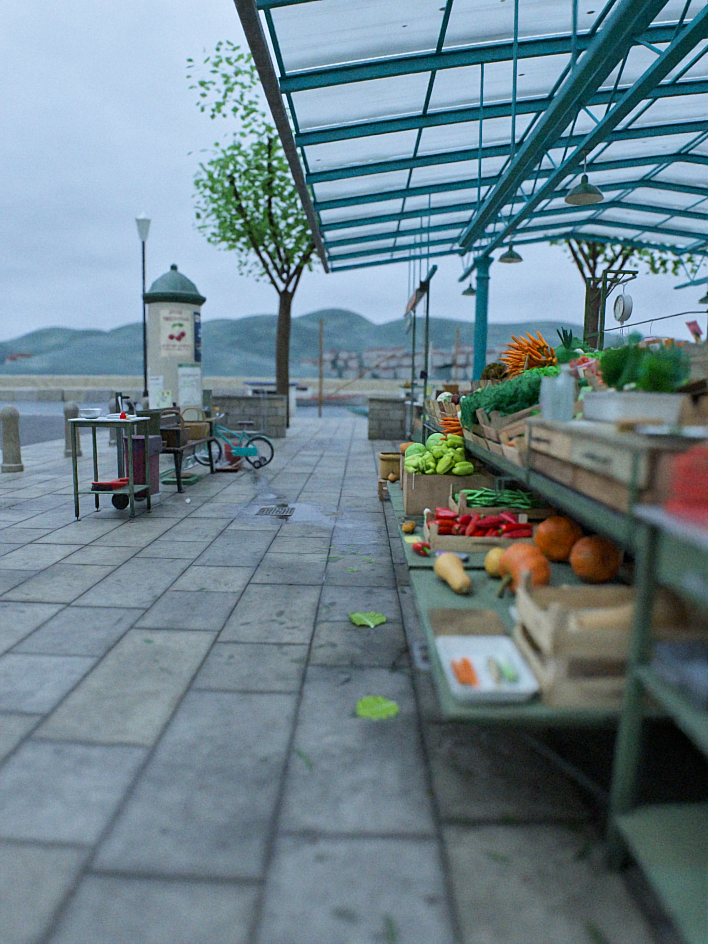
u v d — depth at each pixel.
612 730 1.897
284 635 2.617
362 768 1.698
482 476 3.357
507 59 4.409
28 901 1.193
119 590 3.130
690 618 1.572
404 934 1.154
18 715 1.908
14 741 1.764
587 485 1.664
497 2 3.889
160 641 2.520
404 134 5.956
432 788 1.613
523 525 2.699
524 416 2.886
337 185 7.215
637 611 1.233
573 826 1.463
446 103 5.370
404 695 2.119
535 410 2.773
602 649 1.339
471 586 2.204
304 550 3.982
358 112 5.313
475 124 5.937
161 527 4.530
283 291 14.624
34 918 1.153
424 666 1.591
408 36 4.181
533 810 1.524
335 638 2.597
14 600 2.933
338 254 10.800
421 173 7.210
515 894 1.254
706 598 0.964
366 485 6.641
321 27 3.924
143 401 11.768
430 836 1.431
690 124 6.437
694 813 1.289
